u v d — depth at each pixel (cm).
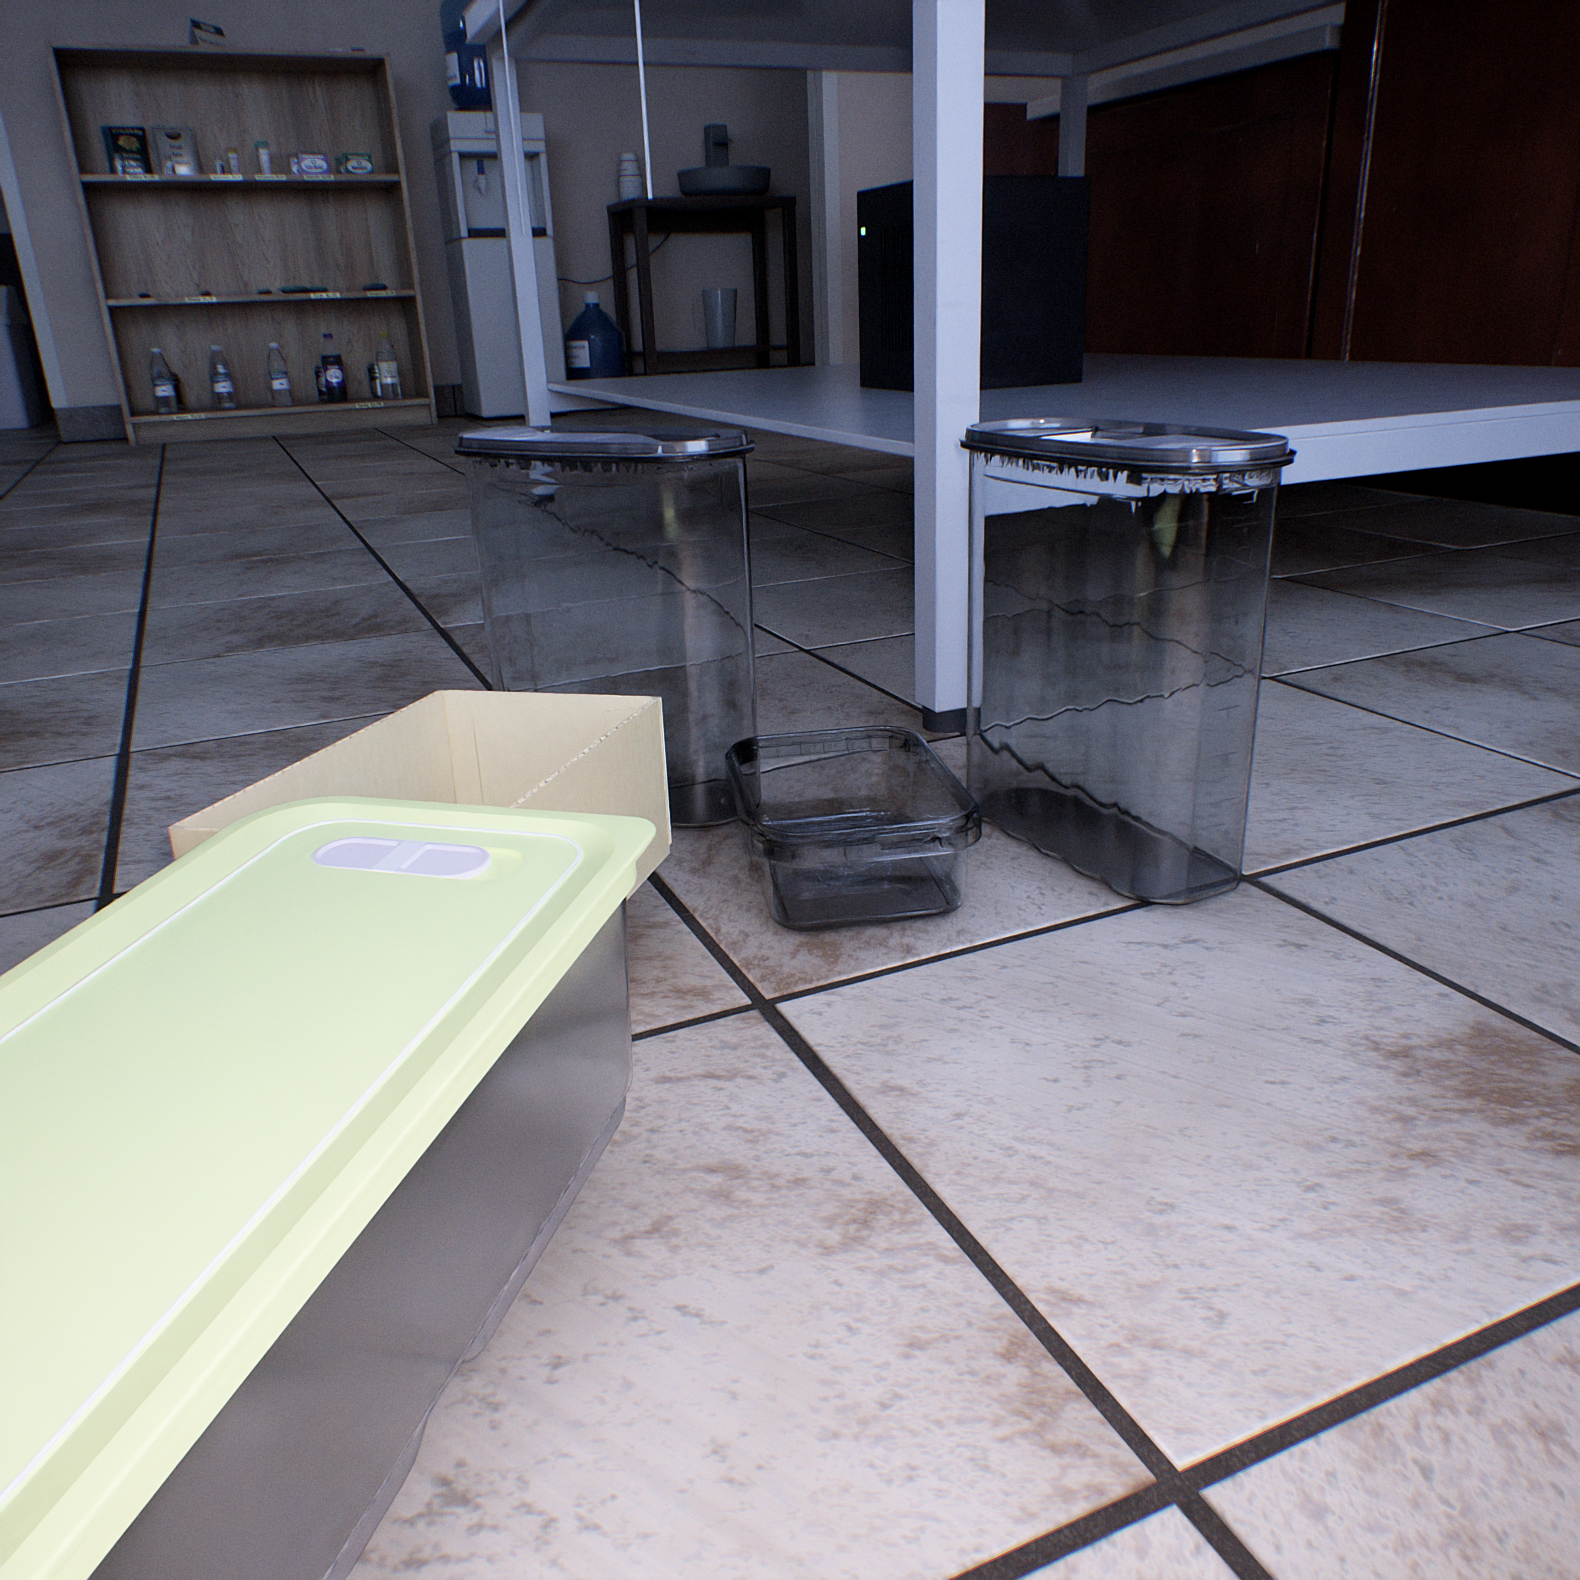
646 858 76.3
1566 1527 38.3
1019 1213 52.3
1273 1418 42.4
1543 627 135.8
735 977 72.0
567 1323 47.6
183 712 125.0
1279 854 84.3
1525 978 68.3
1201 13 221.5
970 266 97.6
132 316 427.8
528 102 458.8
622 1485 41.0
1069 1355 45.5
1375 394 142.7
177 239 426.4
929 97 93.6
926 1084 61.1
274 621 161.8
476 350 443.6
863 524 214.6
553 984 43.7
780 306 519.6
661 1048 65.0
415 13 436.2
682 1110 59.9
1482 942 72.2
